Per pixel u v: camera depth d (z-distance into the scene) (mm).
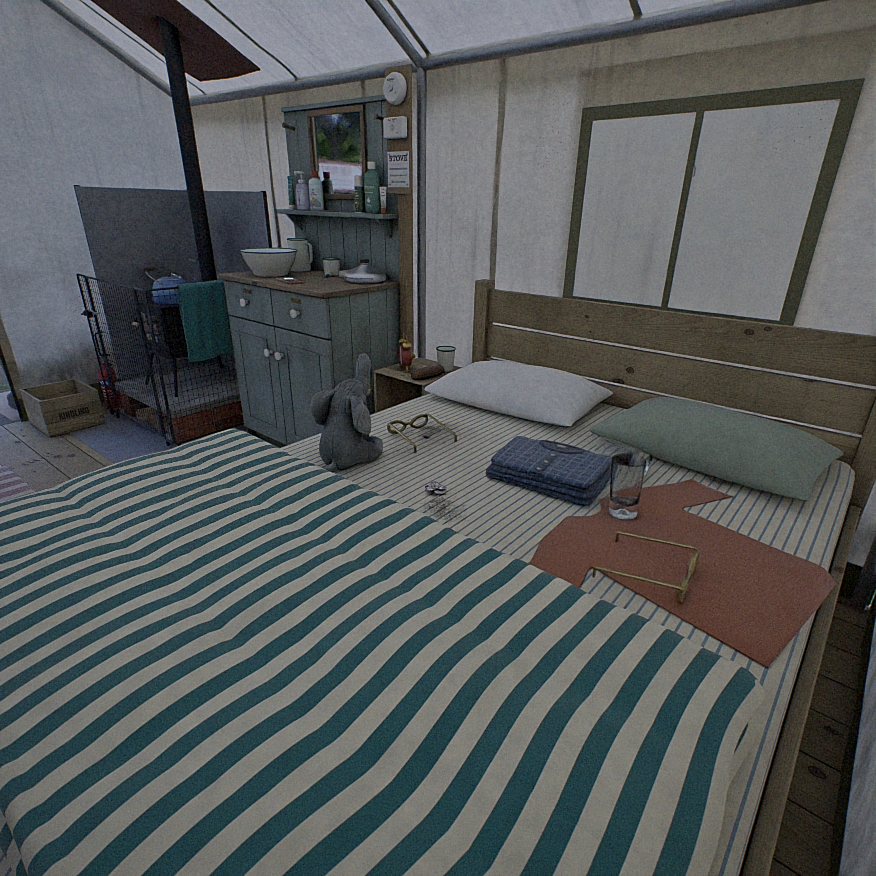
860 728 1216
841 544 1412
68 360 3212
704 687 686
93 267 3181
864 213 1521
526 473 1380
